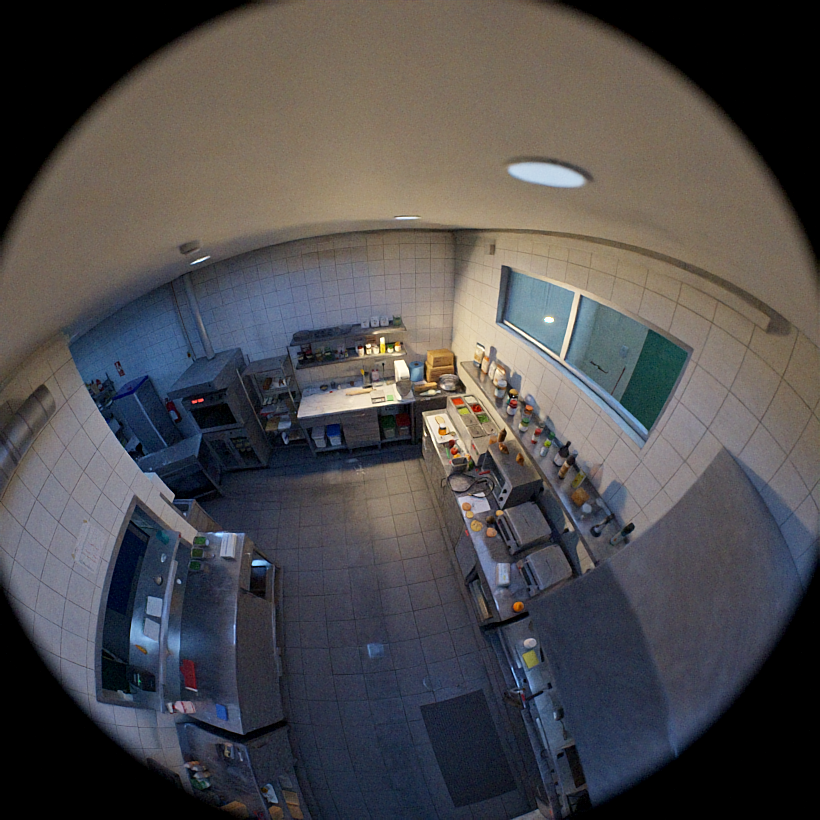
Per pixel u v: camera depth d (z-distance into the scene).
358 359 3.208
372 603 2.072
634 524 0.938
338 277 2.764
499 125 0.155
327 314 3.030
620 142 0.090
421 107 0.134
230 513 2.818
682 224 0.196
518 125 0.144
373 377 3.631
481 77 0.069
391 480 3.357
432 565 2.405
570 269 1.200
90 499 0.623
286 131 0.149
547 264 1.389
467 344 3.083
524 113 0.114
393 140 0.228
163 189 0.146
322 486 3.275
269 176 0.288
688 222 0.169
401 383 3.357
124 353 2.324
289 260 2.481
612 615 0.262
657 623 0.174
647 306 0.758
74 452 0.560
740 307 0.258
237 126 0.100
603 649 0.248
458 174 0.400
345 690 1.297
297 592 2.105
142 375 2.667
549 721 0.537
